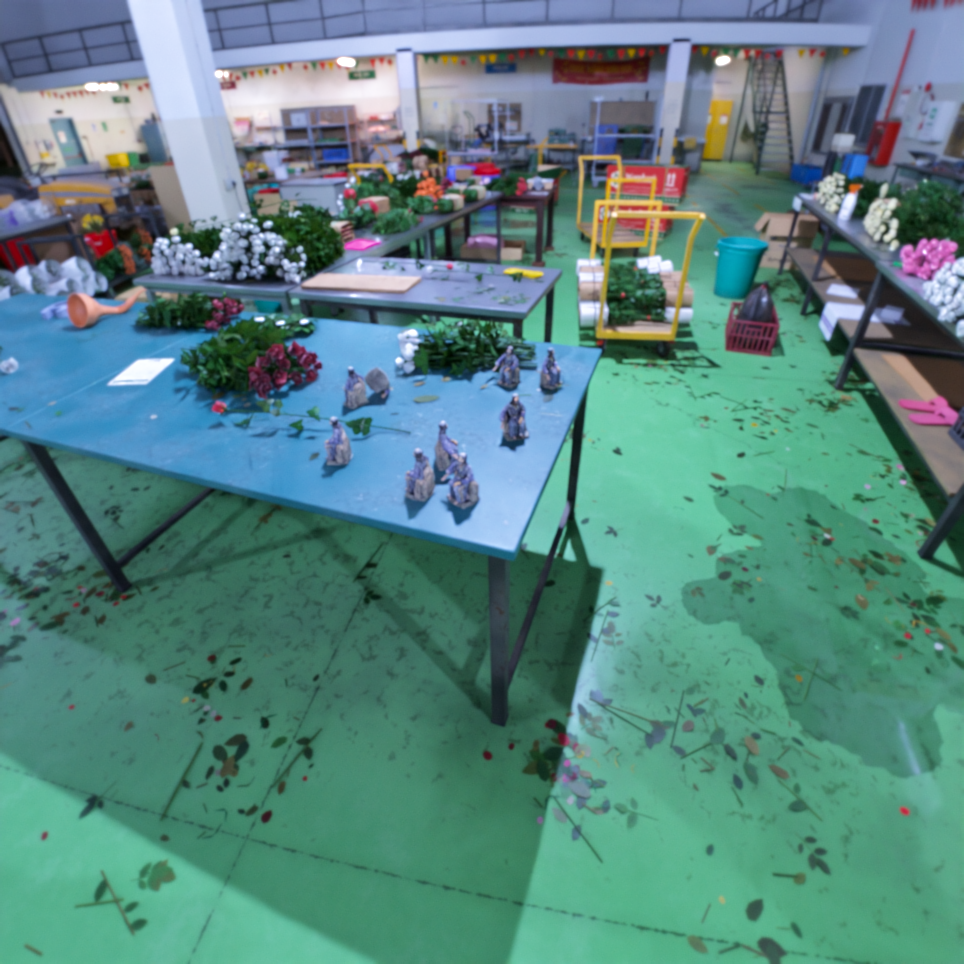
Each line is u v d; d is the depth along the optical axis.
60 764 1.435
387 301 2.323
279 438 1.398
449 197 4.163
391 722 1.542
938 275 2.103
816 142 11.989
